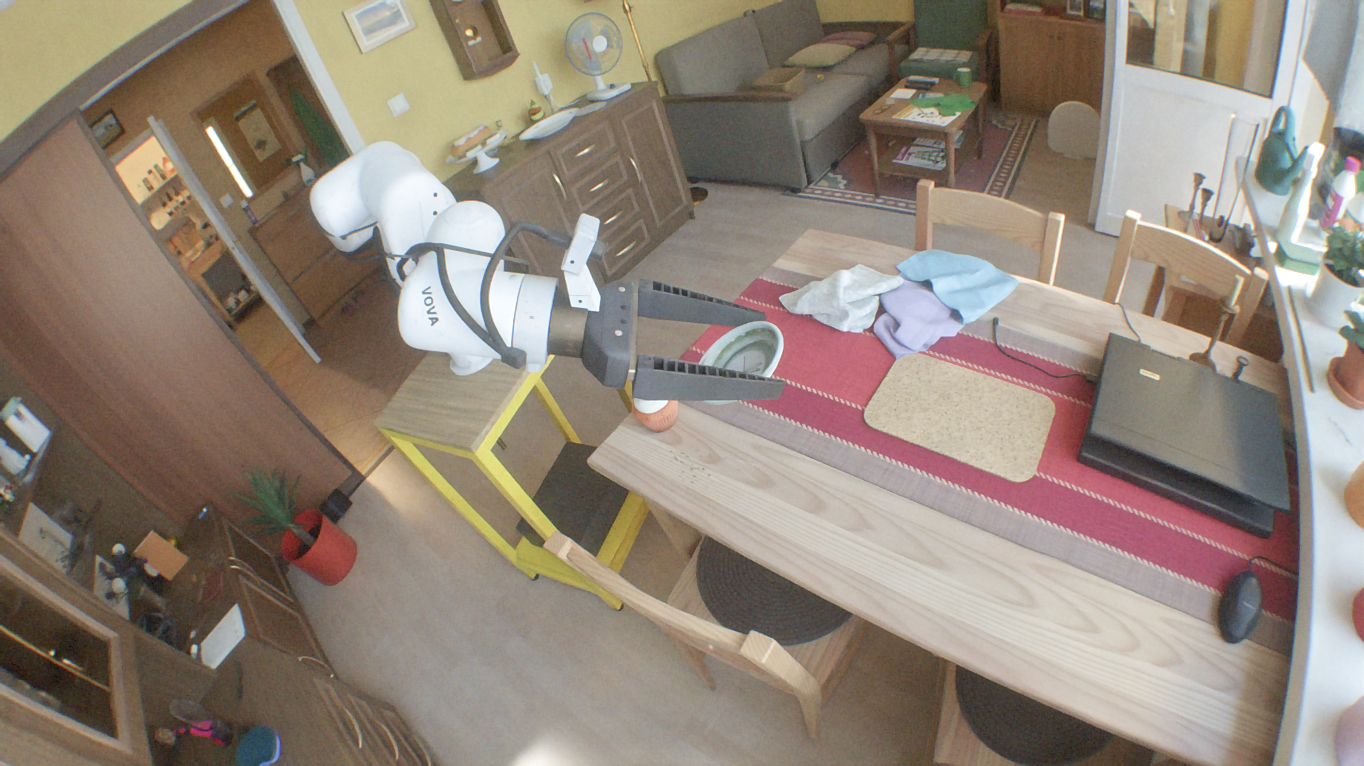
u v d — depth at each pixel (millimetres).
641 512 1566
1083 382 740
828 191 2814
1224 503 505
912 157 2515
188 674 946
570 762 1220
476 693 1410
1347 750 208
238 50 2448
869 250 1107
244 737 839
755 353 519
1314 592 342
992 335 858
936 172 2391
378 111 1808
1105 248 1989
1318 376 498
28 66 656
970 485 690
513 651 1488
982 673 529
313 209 538
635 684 1344
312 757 840
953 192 1028
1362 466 350
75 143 878
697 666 1139
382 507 2052
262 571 1600
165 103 2187
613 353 422
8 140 664
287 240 3122
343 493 2119
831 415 840
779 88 2704
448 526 1892
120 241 1125
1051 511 625
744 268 2500
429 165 2085
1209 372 625
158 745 845
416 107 1931
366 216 584
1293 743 263
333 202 537
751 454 831
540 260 2243
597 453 914
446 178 2173
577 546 701
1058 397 737
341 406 2690
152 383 1348
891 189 2688
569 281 422
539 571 1509
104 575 1063
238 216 2933
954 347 864
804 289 1051
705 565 1033
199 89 2345
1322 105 997
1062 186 2388
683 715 1256
